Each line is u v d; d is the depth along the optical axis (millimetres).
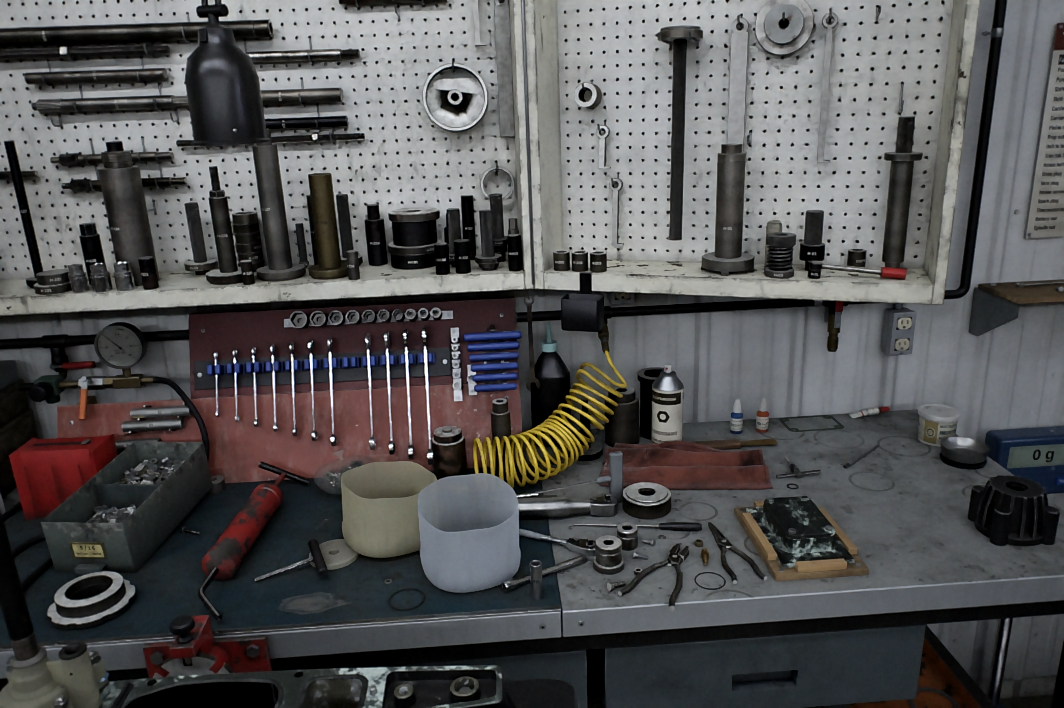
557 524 1499
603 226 1667
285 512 1574
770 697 1356
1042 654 2247
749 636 1311
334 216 1586
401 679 948
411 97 1655
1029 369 1981
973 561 1336
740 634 1309
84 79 1580
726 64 1502
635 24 1530
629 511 1518
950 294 1852
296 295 1575
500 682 918
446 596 1290
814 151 1500
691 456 1705
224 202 1562
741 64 1477
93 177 1660
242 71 1205
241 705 950
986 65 1753
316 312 1695
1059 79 1764
